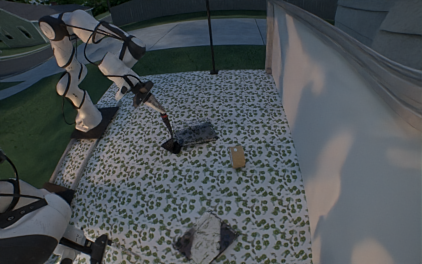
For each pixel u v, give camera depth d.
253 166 0.791
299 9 0.561
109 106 1.235
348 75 0.358
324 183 0.506
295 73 0.785
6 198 0.475
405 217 0.198
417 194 0.185
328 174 0.484
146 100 0.757
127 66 0.732
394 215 0.211
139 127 1.037
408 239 0.196
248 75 1.337
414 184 0.188
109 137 1.002
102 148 0.945
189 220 0.647
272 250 0.535
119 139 0.983
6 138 2.654
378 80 0.220
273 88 1.194
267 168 0.776
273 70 1.261
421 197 0.182
